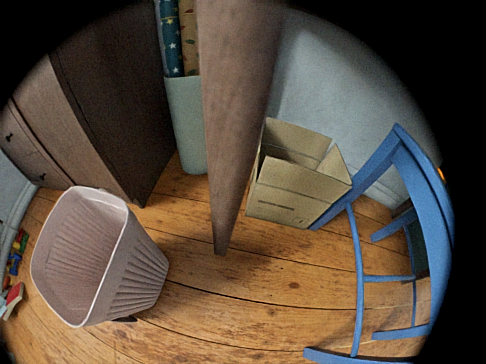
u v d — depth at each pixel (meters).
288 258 0.466
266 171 0.322
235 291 0.429
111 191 0.431
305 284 0.428
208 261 0.467
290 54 0.230
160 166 0.589
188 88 0.292
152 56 0.263
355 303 0.379
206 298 0.422
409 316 0.277
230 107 0.089
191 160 0.536
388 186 0.462
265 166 0.308
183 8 0.089
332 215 0.392
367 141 0.362
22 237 0.482
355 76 0.185
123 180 0.397
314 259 0.460
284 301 0.410
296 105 0.389
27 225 0.532
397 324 0.287
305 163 0.456
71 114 0.167
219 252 0.442
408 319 0.272
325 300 0.399
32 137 0.205
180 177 0.607
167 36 0.166
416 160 0.084
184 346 0.360
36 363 0.209
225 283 0.439
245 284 0.437
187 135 0.436
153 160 0.525
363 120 0.303
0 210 0.349
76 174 0.388
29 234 0.506
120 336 0.361
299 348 0.341
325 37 0.121
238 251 0.479
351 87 0.228
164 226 0.517
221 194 0.190
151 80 0.326
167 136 0.564
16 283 0.374
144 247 0.249
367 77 0.158
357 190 0.270
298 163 0.467
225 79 0.070
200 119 0.389
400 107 0.147
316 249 0.475
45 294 0.143
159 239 0.497
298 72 0.277
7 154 0.278
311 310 0.391
